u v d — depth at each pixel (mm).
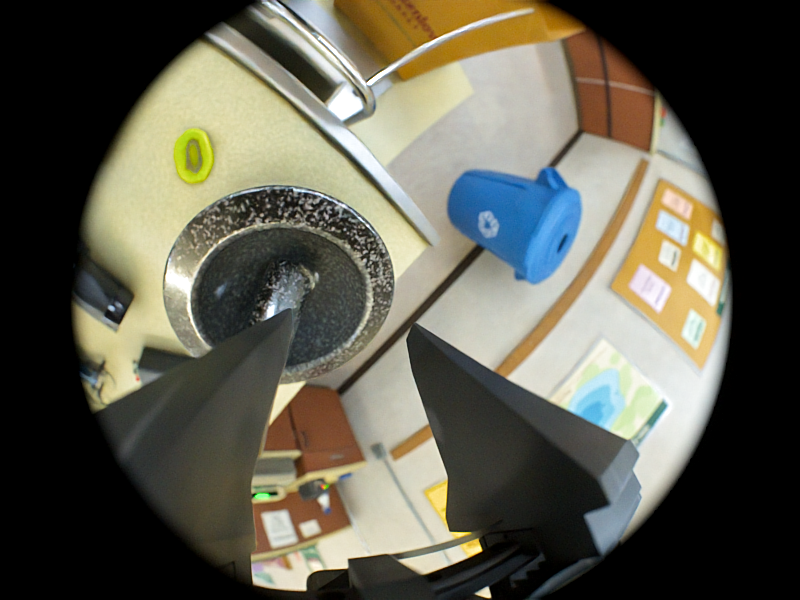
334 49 70
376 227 242
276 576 1098
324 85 146
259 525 653
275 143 135
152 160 73
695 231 487
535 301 1237
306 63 114
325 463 1087
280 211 99
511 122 1071
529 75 830
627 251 885
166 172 89
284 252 164
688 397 363
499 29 121
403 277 1510
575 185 1280
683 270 560
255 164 137
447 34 92
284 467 865
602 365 825
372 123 424
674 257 622
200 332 108
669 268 645
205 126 89
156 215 102
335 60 77
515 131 1134
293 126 133
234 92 85
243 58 64
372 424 1588
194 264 85
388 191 209
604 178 1108
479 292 1521
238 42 50
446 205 1300
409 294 1653
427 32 188
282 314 60
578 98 1026
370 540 1047
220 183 128
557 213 705
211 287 117
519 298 1315
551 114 1136
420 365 71
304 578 974
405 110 432
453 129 968
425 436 1273
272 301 138
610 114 860
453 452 51
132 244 94
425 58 261
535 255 824
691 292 497
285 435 1057
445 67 372
